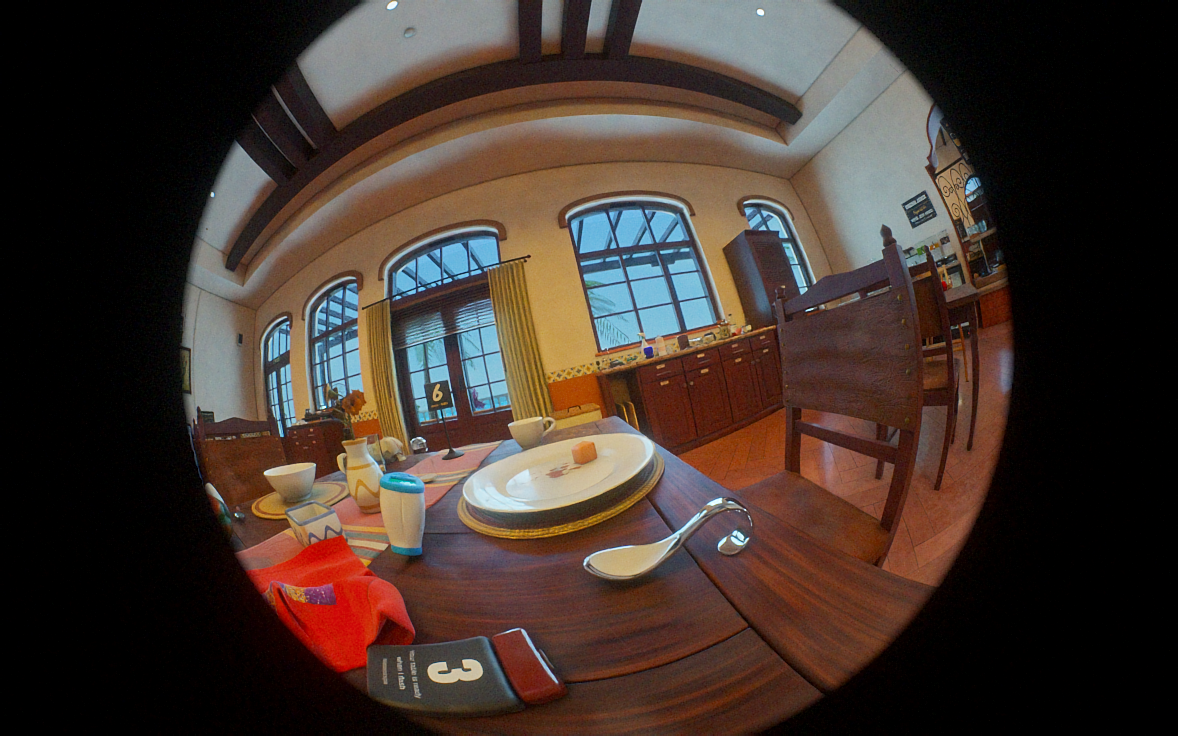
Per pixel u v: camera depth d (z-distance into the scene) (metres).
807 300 0.487
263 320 1.954
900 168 1.089
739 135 2.524
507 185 2.798
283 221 1.448
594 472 0.315
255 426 0.263
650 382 2.197
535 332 2.562
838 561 0.061
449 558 0.155
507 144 2.279
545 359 2.596
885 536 0.151
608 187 2.946
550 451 0.435
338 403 1.737
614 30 1.111
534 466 0.390
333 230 2.110
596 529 0.195
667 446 2.125
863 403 0.315
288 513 0.086
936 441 0.405
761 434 1.910
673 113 2.292
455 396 2.648
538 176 2.861
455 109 1.796
